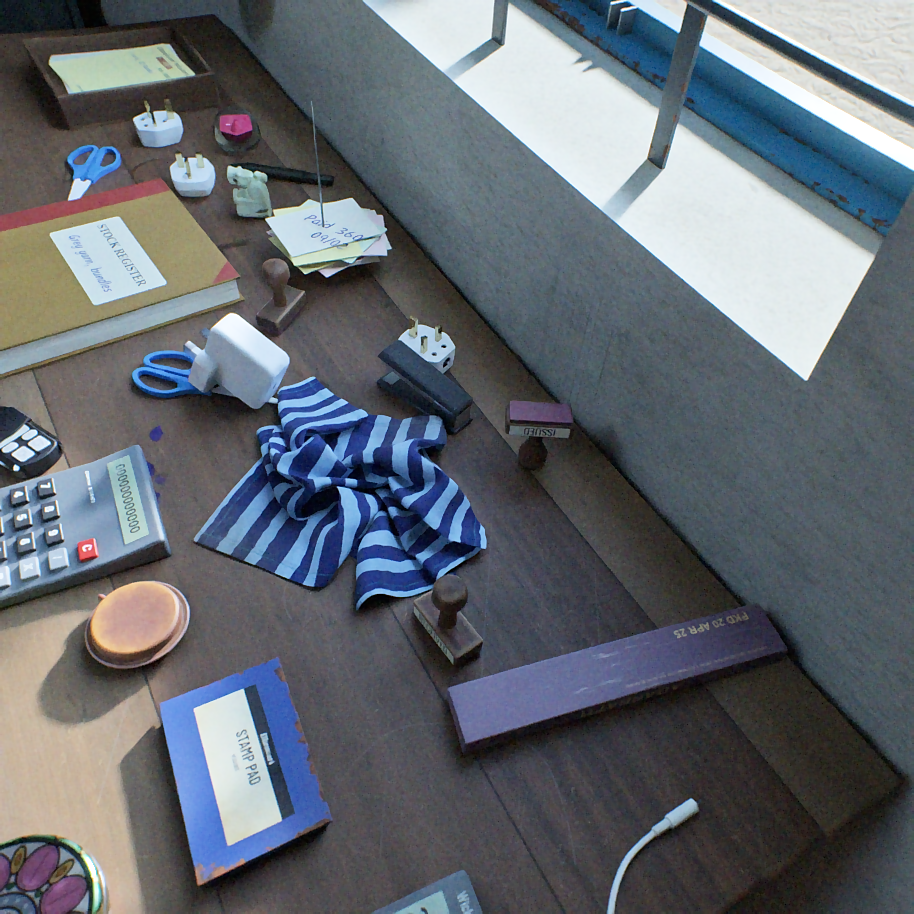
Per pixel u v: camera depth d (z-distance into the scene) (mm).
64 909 431
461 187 801
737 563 631
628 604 613
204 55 1163
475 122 737
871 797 532
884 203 629
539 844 499
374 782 517
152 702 544
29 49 1042
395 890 479
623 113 723
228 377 701
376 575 597
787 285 570
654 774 531
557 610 606
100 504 627
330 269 821
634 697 552
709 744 547
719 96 734
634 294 622
